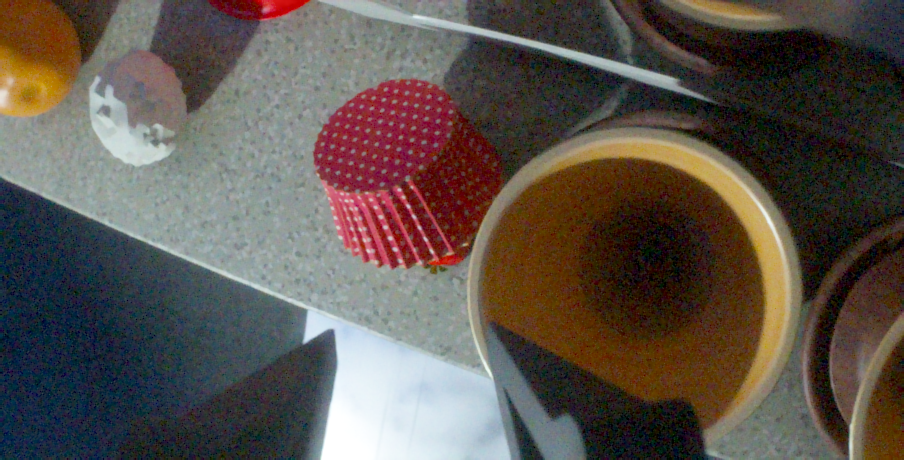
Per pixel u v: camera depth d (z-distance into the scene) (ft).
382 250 0.893
